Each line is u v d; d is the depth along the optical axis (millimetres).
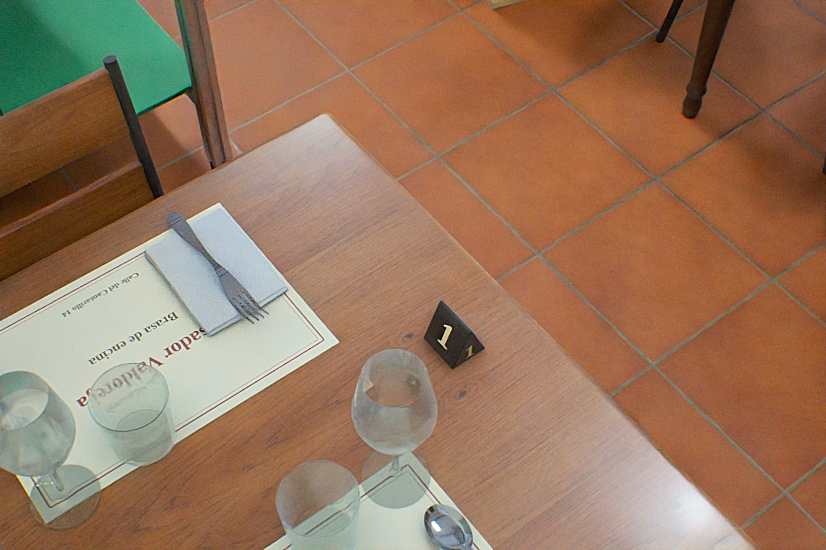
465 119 2580
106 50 2370
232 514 1217
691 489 1236
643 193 2457
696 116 2588
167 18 2770
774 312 2280
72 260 1411
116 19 2424
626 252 2365
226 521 1213
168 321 1358
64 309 1367
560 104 2608
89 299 1376
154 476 1243
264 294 1373
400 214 1454
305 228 1441
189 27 2148
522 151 2525
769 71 2672
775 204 2441
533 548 1196
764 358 2218
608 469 1249
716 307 2286
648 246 2374
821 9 2797
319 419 1284
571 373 1320
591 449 1263
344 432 1274
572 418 1286
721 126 2571
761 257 2359
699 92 2515
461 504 1225
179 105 2602
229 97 2617
